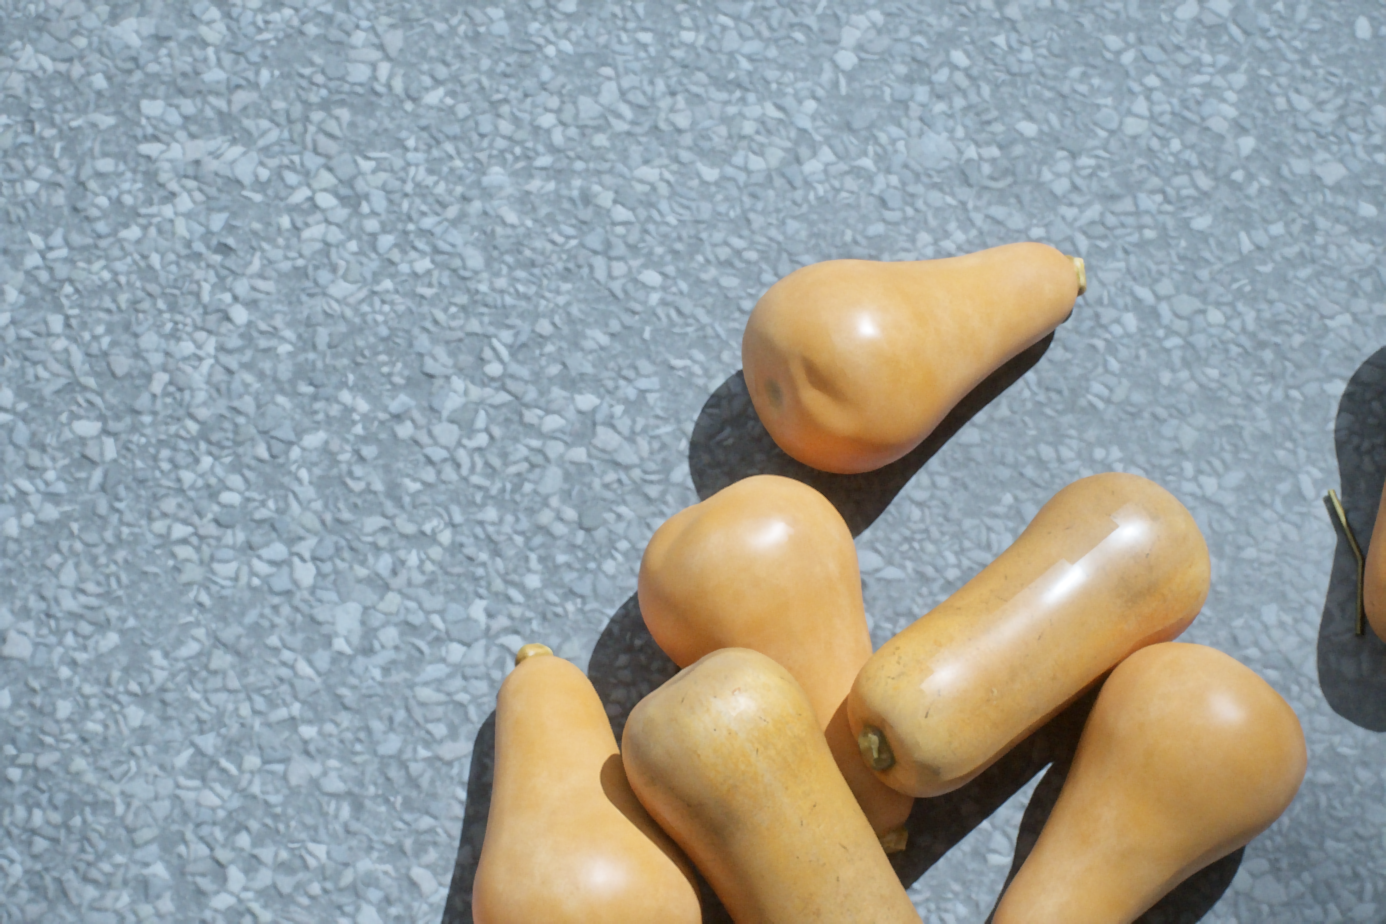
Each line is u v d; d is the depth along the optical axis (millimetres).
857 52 1139
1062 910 987
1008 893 1001
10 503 1072
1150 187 1120
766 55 1138
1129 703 987
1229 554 1069
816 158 1123
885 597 1062
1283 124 1129
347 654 1054
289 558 1066
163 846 1029
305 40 1139
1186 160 1124
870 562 1067
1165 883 992
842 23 1143
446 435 1083
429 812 1034
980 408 1088
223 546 1067
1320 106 1132
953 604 998
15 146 1122
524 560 1066
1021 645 988
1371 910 1024
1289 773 984
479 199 1116
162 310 1099
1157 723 979
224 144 1123
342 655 1053
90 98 1130
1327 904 1025
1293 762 985
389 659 1053
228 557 1066
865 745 982
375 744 1042
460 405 1087
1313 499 1077
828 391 1029
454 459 1080
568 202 1116
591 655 1054
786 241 1111
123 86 1132
